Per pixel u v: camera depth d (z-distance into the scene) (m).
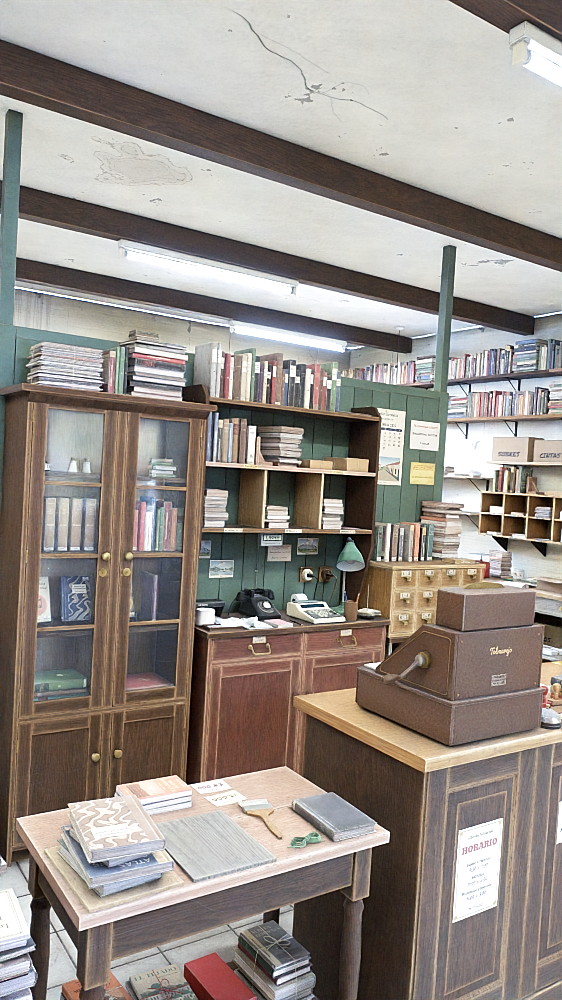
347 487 4.440
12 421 3.257
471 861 2.172
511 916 2.287
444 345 4.836
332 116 3.205
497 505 6.857
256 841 1.914
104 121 3.036
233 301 6.761
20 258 5.730
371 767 2.233
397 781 2.139
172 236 4.732
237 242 4.987
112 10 2.552
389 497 4.649
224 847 1.873
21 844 3.159
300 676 3.843
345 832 1.973
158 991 2.049
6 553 3.275
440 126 3.236
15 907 1.621
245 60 2.812
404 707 2.243
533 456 6.450
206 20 2.577
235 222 4.631
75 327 7.030
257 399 3.813
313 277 5.336
